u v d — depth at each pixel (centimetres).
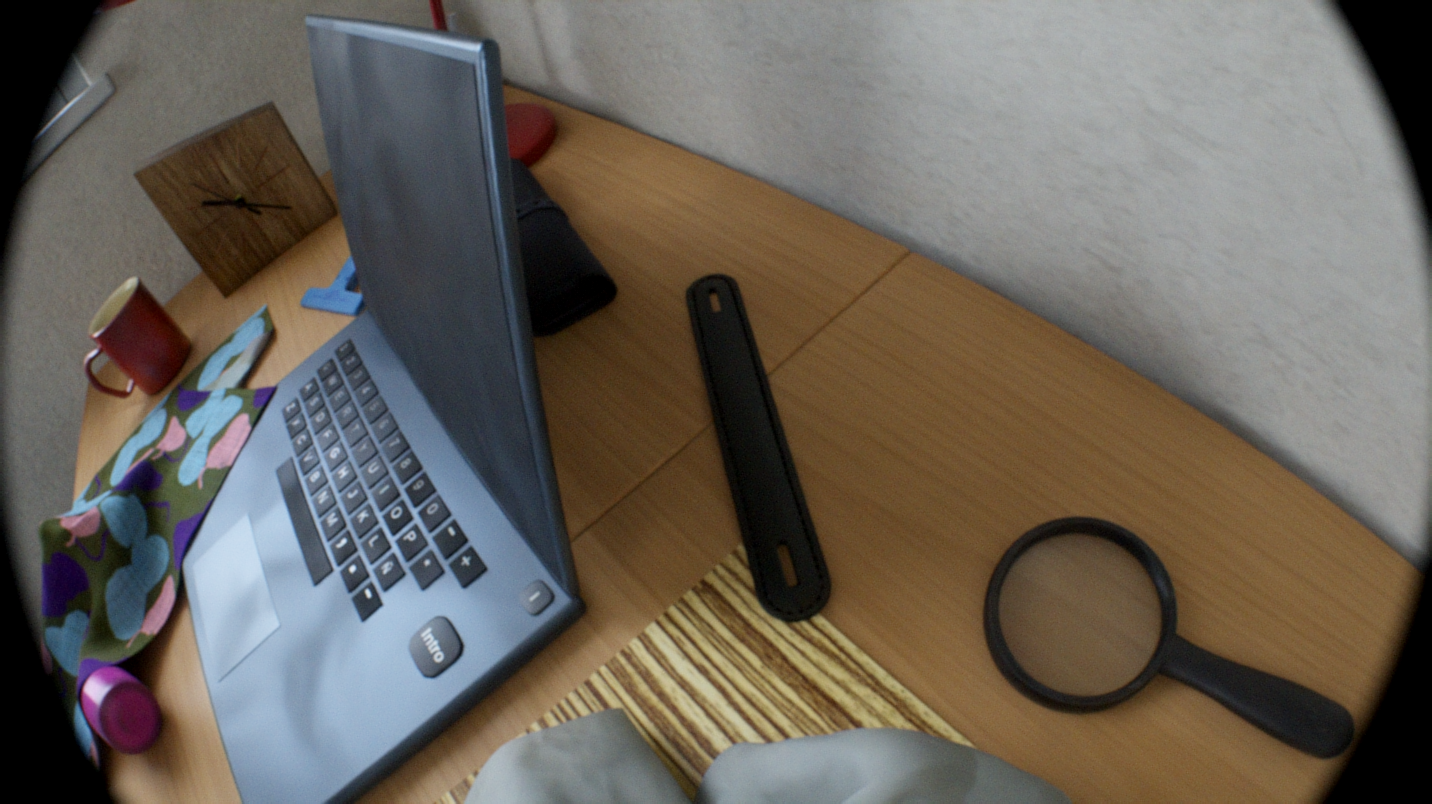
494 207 16.1
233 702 26.6
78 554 30.7
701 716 24.6
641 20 46.2
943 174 34.7
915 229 39.7
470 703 25.8
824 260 40.2
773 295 39.1
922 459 30.2
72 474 61.2
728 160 51.0
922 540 27.7
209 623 30.1
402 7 67.8
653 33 46.3
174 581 33.6
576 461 34.4
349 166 31.7
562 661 27.4
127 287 48.1
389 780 24.7
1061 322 34.6
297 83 63.9
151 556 36.0
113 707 24.2
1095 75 23.3
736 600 27.5
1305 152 17.2
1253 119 18.4
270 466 37.3
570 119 61.2
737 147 48.8
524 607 27.7
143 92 50.1
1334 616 19.6
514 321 18.3
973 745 21.5
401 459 34.9
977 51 27.3
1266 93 17.2
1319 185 17.4
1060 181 28.6
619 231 46.6
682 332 38.7
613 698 25.7
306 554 32.0
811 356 35.6
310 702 26.2
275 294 54.7
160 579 34.9
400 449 35.4
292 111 65.4
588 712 25.5
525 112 60.7
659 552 30.0
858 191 41.6
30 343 50.7
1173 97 20.9
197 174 49.0
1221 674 19.1
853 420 32.4
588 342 39.9
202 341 53.7
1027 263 34.0
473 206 17.3
